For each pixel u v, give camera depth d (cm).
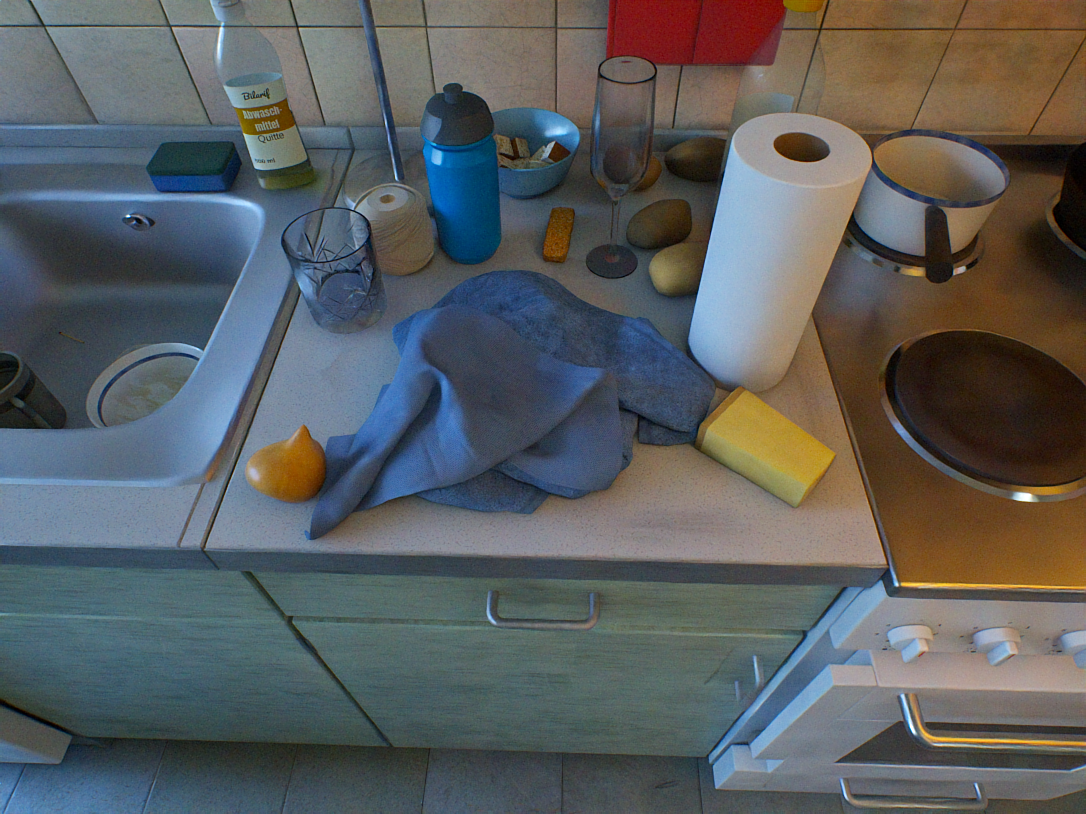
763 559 53.7
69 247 91.9
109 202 86.6
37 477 58.7
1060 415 61.0
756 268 52.9
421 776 124.4
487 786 123.3
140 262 93.7
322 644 77.5
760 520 55.9
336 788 123.3
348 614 69.9
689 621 68.5
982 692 65.4
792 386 64.8
